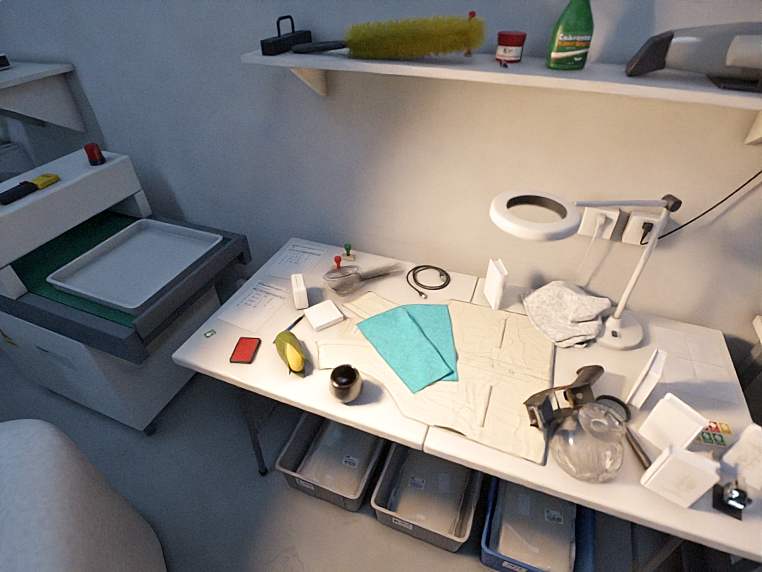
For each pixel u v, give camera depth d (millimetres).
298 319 1217
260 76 1291
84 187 1429
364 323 1206
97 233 1628
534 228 780
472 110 1122
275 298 1304
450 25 854
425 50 915
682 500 788
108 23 1374
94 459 1657
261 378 1059
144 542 1169
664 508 795
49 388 1792
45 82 1539
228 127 1456
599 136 1045
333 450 1649
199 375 1998
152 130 1597
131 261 1466
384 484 1466
